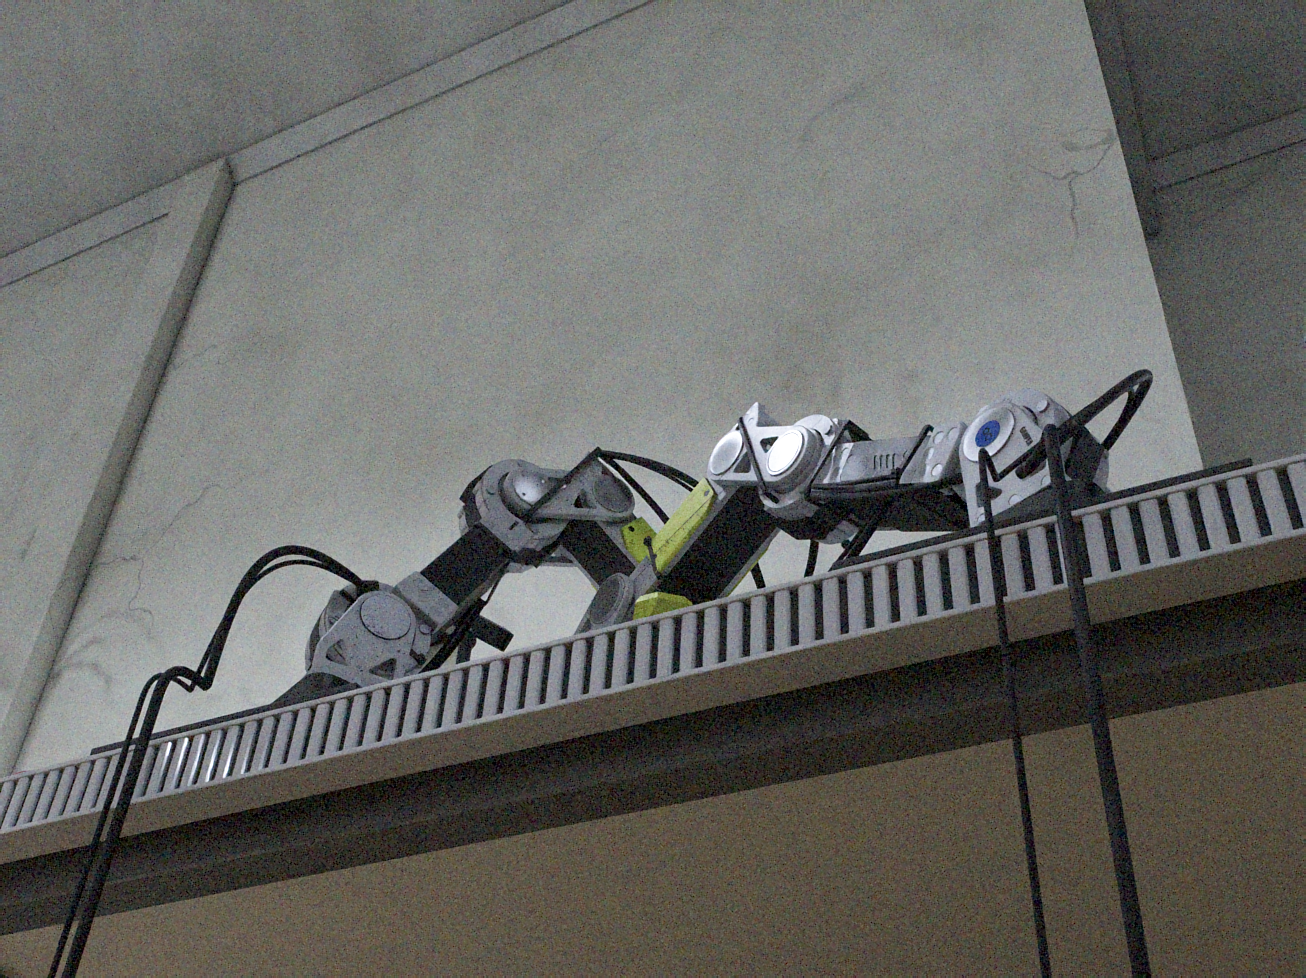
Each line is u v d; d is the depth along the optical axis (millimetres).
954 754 723
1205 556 567
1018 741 521
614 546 1127
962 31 3586
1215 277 4606
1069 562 547
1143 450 2566
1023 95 3323
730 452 1007
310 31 4629
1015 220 3082
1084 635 525
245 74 4764
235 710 3304
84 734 3517
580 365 3486
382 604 951
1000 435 779
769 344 3210
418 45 4660
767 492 948
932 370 2927
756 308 3307
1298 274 4458
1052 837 796
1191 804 760
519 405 3503
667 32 4273
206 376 4312
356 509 3556
